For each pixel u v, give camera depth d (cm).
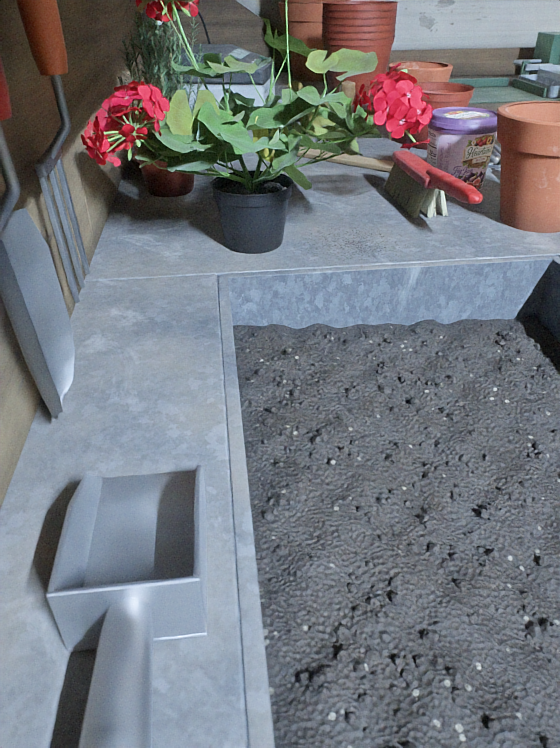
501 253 75.6
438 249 76.8
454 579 46.0
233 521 39.3
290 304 73.5
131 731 24.3
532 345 72.9
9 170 34.3
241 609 33.7
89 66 81.8
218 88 137.6
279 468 52.7
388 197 94.6
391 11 150.6
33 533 38.3
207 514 39.6
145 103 62.2
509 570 47.8
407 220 85.8
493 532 50.6
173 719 28.7
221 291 67.3
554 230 81.1
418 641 40.0
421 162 89.0
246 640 32.1
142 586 29.3
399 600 42.1
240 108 74.3
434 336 74.1
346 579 43.7
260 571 44.1
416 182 87.8
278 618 40.4
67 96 67.5
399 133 63.7
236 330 73.6
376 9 147.9
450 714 36.1
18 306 36.0
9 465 41.9
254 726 28.5
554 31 207.4
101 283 69.1
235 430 46.9
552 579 47.4
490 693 38.2
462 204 91.5
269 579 43.8
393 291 74.2
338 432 57.8
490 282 75.1
